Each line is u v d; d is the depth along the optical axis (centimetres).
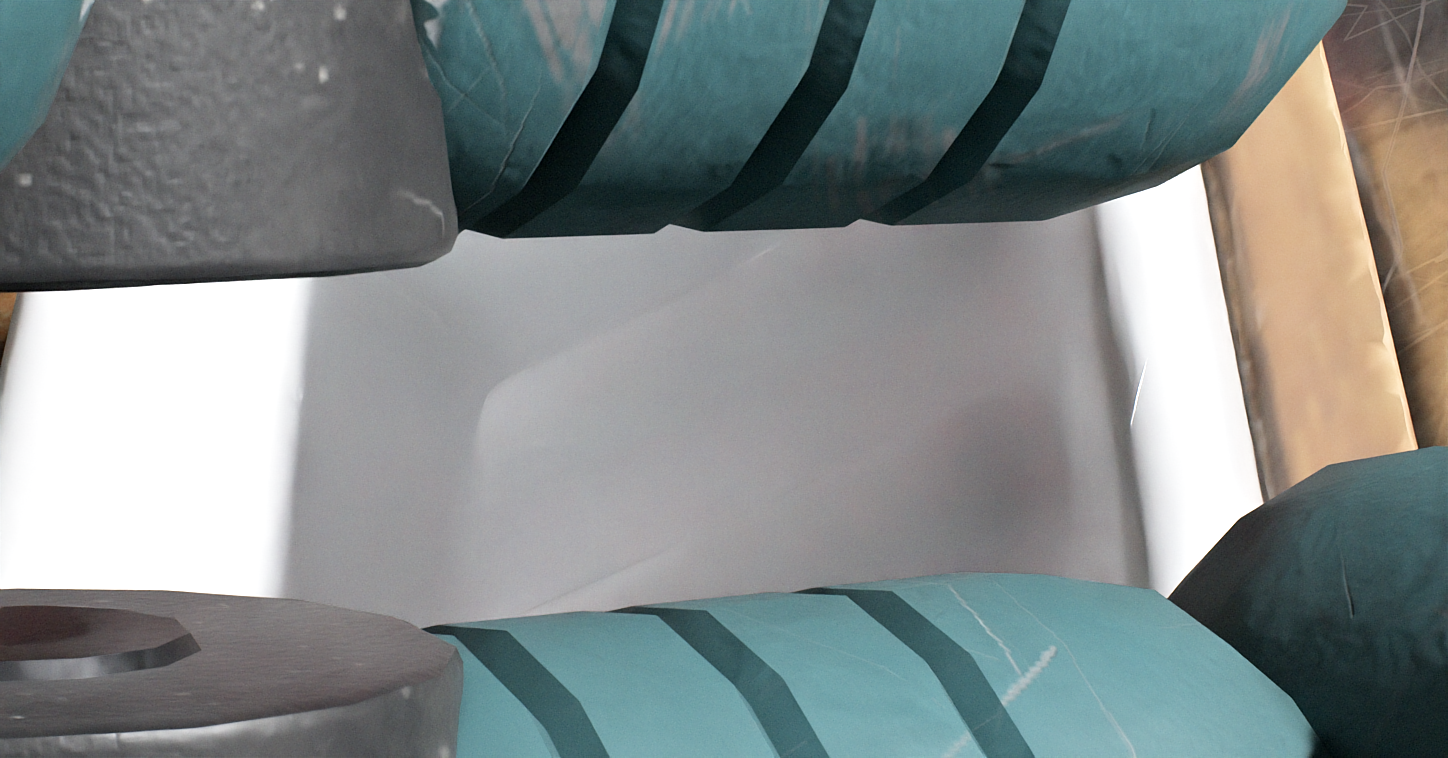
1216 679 11.1
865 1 9.8
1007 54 10.3
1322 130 19.3
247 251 8.7
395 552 23.8
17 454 22.6
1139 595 11.5
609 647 10.3
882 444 21.9
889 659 10.6
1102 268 17.5
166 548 22.7
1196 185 19.1
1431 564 11.8
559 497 23.6
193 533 22.9
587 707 9.9
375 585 23.5
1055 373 21.4
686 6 9.5
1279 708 11.3
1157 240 17.5
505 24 9.3
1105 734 10.6
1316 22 11.0
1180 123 10.9
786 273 23.2
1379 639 11.7
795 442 22.5
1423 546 11.9
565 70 9.4
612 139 9.7
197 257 8.6
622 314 24.6
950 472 21.0
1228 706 11.0
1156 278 17.2
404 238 9.2
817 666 10.5
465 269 25.4
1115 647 11.0
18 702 8.8
